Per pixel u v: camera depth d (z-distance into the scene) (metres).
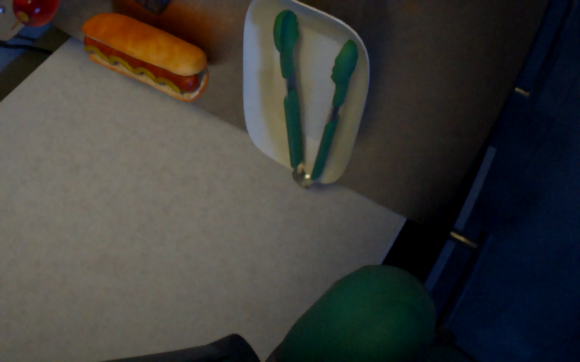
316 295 0.519
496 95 0.343
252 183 0.624
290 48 0.433
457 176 0.418
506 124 1.391
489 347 2.068
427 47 0.369
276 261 0.555
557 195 1.339
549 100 1.222
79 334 0.540
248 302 0.531
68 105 0.752
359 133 0.480
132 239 0.606
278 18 0.408
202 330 0.520
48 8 0.678
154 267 0.579
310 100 0.489
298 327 0.081
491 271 1.782
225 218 0.602
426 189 0.457
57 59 0.811
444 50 0.359
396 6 0.369
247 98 0.527
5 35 0.775
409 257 0.519
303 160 0.522
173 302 0.547
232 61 0.550
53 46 0.898
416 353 0.065
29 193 0.670
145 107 0.726
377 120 0.453
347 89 0.404
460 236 0.533
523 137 1.361
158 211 0.624
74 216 0.639
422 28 0.363
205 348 0.077
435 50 0.365
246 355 0.085
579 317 1.475
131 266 0.584
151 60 0.566
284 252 0.560
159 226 0.611
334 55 0.433
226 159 0.652
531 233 1.510
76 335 0.540
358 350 0.067
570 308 1.493
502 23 0.309
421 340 0.066
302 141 0.505
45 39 0.877
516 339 1.865
